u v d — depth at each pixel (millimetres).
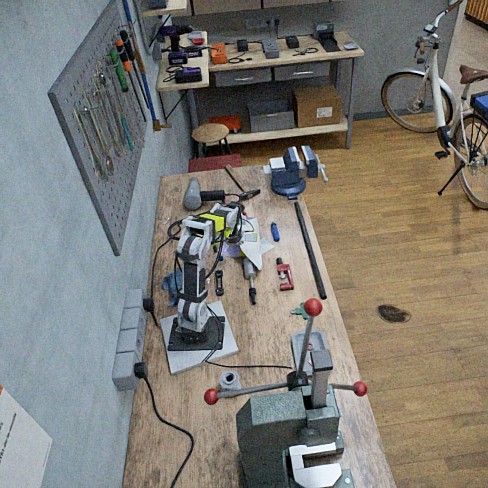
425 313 2492
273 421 796
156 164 2074
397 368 2236
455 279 2676
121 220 1292
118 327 1191
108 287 1148
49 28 961
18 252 714
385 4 3671
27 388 691
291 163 1854
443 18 3807
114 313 1171
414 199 3322
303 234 1714
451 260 2802
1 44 741
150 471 1083
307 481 987
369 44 3883
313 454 1041
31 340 721
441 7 3742
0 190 683
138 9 2009
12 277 687
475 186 3402
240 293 1518
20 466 640
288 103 3930
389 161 3758
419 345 2332
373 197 3374
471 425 1991
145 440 1143
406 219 3146
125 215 1343
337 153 3914
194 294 1261
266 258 1645
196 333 1306
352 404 1184
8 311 664
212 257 1668
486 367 2209
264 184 2029
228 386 1183
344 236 3045
